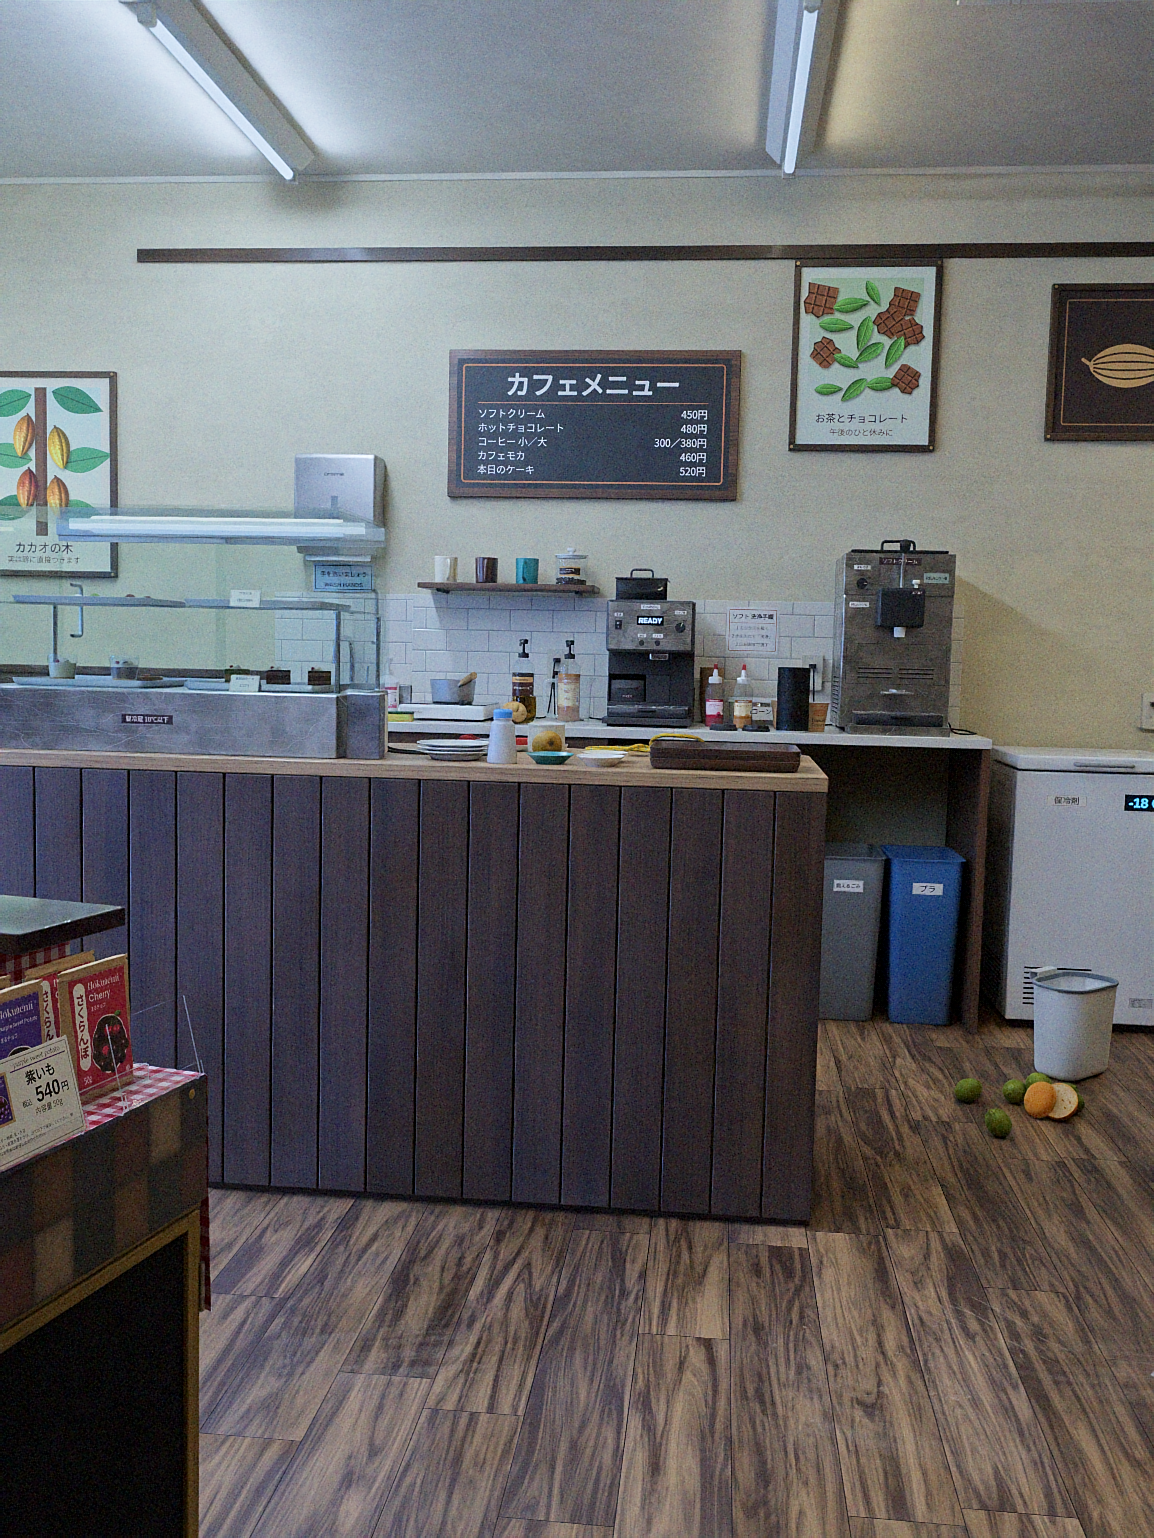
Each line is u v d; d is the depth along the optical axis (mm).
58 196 4922
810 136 4290
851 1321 2381
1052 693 4705
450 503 4865
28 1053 1154
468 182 4769
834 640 4649
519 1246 2649
